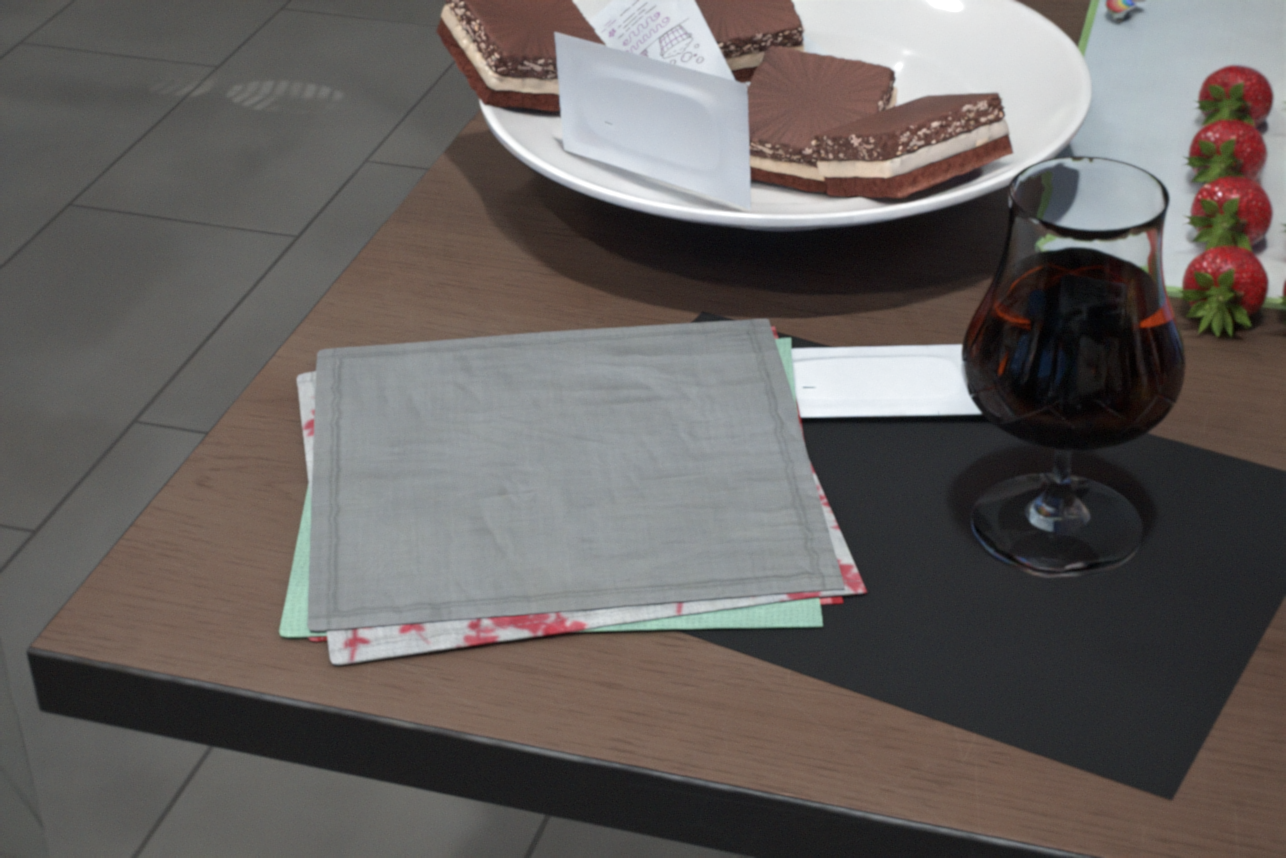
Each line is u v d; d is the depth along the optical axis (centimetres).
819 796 78.5
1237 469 94.1
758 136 111.1
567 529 90.9
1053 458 95.0
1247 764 79.4
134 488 227.7
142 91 304.4
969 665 84.1
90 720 87.3
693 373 100.3
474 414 98.0
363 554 89.9
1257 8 131.9
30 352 249.7
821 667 84.2
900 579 88.4
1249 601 86.8
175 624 87.2
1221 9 131.9
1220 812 77.4
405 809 188.5
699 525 90.9
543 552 89.7
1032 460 94.9
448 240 111.7
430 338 104.1
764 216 100.5
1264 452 95.1
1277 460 94.6
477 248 111.0
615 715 82.2
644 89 103.5
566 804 81.9
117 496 226.7
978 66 117.0
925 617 86.5
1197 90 123.1
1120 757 79.8
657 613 86.5
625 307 106.0
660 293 107.0
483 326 104.9
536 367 101.1
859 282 107.5
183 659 85.4
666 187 107.3
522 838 185.4
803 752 80.4
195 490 94.5
